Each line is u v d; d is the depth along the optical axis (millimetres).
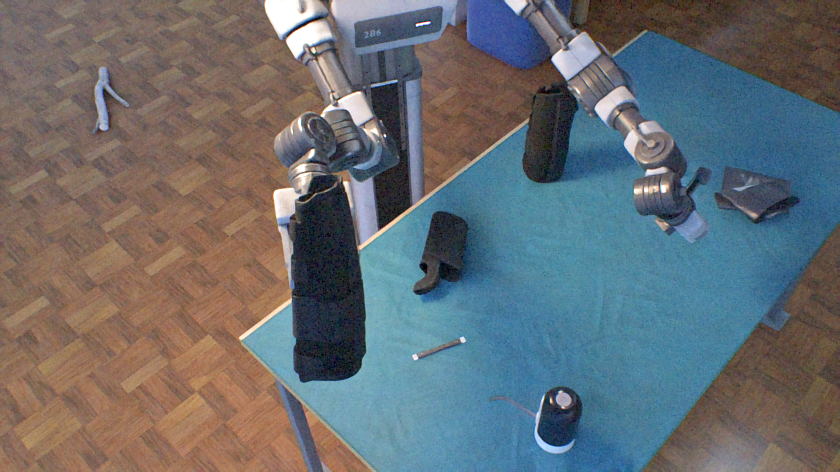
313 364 938
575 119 1877
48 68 3370
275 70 3320
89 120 3114
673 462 2055
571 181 1728
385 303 1506
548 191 1708
